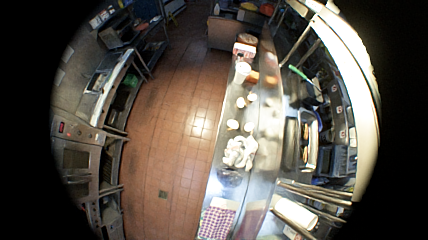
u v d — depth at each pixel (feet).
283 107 1.673
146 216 3.958
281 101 1.753
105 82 2.866
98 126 2.861
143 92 5.963
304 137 1.444
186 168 5.038
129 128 5.312
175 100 5.925
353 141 3.165
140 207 4.091
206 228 1.829
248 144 2.534
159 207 4.271
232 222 1.881
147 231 3.583
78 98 2.488
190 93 6.087
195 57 6.871
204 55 6.964
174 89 6.108
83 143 1.850
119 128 4.617
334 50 0.501
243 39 3.383
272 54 2.274
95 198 1.893
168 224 3.985
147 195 4.397
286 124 1.592
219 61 6.874
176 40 7.400
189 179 4.900
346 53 0.362
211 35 5.554
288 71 1.934
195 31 7.867
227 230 1.773
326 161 3.625
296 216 0.754
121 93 5.146
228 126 2.642
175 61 6.702
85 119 2.389
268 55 2.542
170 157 5.116
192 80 6.329
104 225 1.820
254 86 3.000
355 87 0.345
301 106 1.718
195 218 4.277
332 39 0.478
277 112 1.851
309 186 0.962
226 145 2.521
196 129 5.582
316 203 3.742
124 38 3.288
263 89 2.730
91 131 2.241
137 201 4.183
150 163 4.929
